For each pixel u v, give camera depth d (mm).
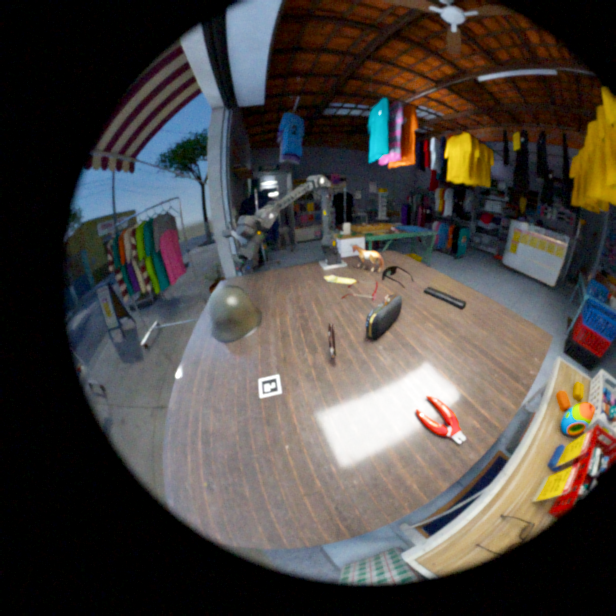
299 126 1837
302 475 185
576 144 1283
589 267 2432
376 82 1753
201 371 349
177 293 2094
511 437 601
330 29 507
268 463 190
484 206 4214
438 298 791
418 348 522
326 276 1006
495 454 538
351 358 488
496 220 3970
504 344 496
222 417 251
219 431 215
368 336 575
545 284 2564
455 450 228
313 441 260
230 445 196
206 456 142
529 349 449
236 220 2001
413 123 1280
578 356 890
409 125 1344
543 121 1687
